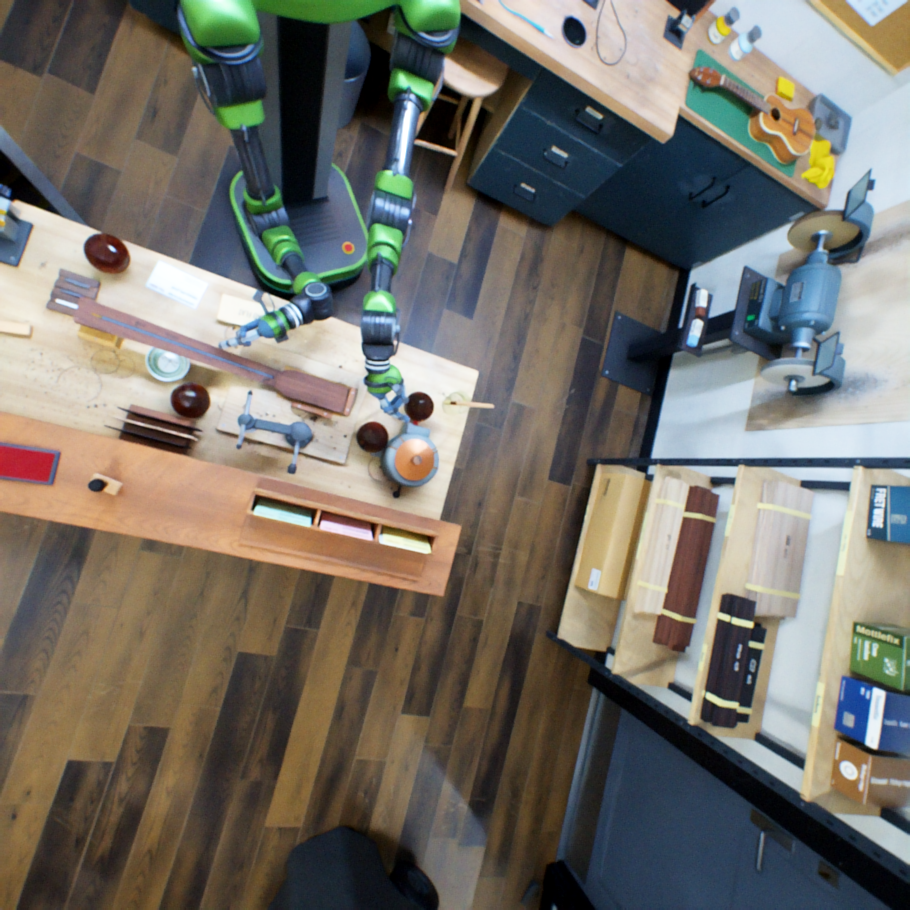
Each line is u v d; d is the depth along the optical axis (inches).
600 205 97.16
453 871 92.90
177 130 78.00
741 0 71.39
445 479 56.81
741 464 68.57
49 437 37.56
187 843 77.33
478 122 96.69
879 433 66.09
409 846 89.94
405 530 46.89
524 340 99.68
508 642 97.58
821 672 52.29
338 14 37.12
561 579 102.07
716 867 73.35
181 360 47.00
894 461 51.48
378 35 78.51
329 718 85.17
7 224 41.15
